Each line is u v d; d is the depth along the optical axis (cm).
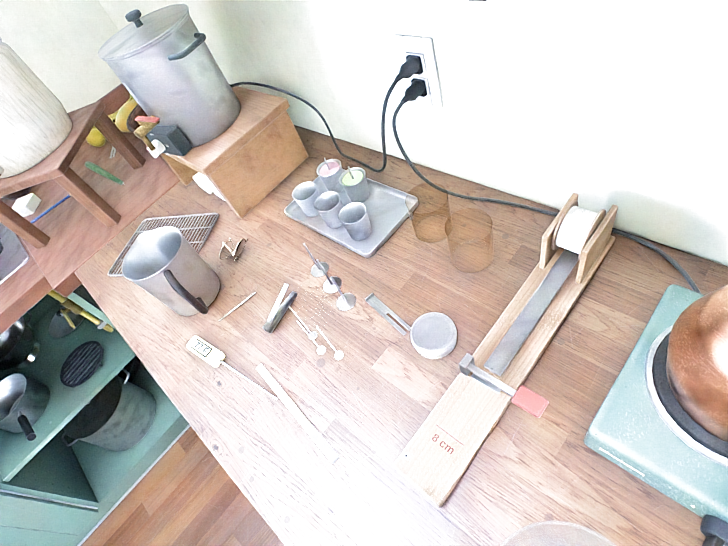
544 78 50.9
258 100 85.8
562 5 43.2
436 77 61.7
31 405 122.0
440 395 53.7
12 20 117.4
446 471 46.9
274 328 67.9
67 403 125.0
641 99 45.0
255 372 64.0
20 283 98.5
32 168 89.4
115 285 86.9
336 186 81.0
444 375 55.1
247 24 85.1
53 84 130.9
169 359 70.5
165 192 103.4
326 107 89.0
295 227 81.0
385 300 64.9
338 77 78.4
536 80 51.9
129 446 150.2
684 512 39.6
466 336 57.4
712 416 33.4
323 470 52.3
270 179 88.8
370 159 86.8
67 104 135.9
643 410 40.5
